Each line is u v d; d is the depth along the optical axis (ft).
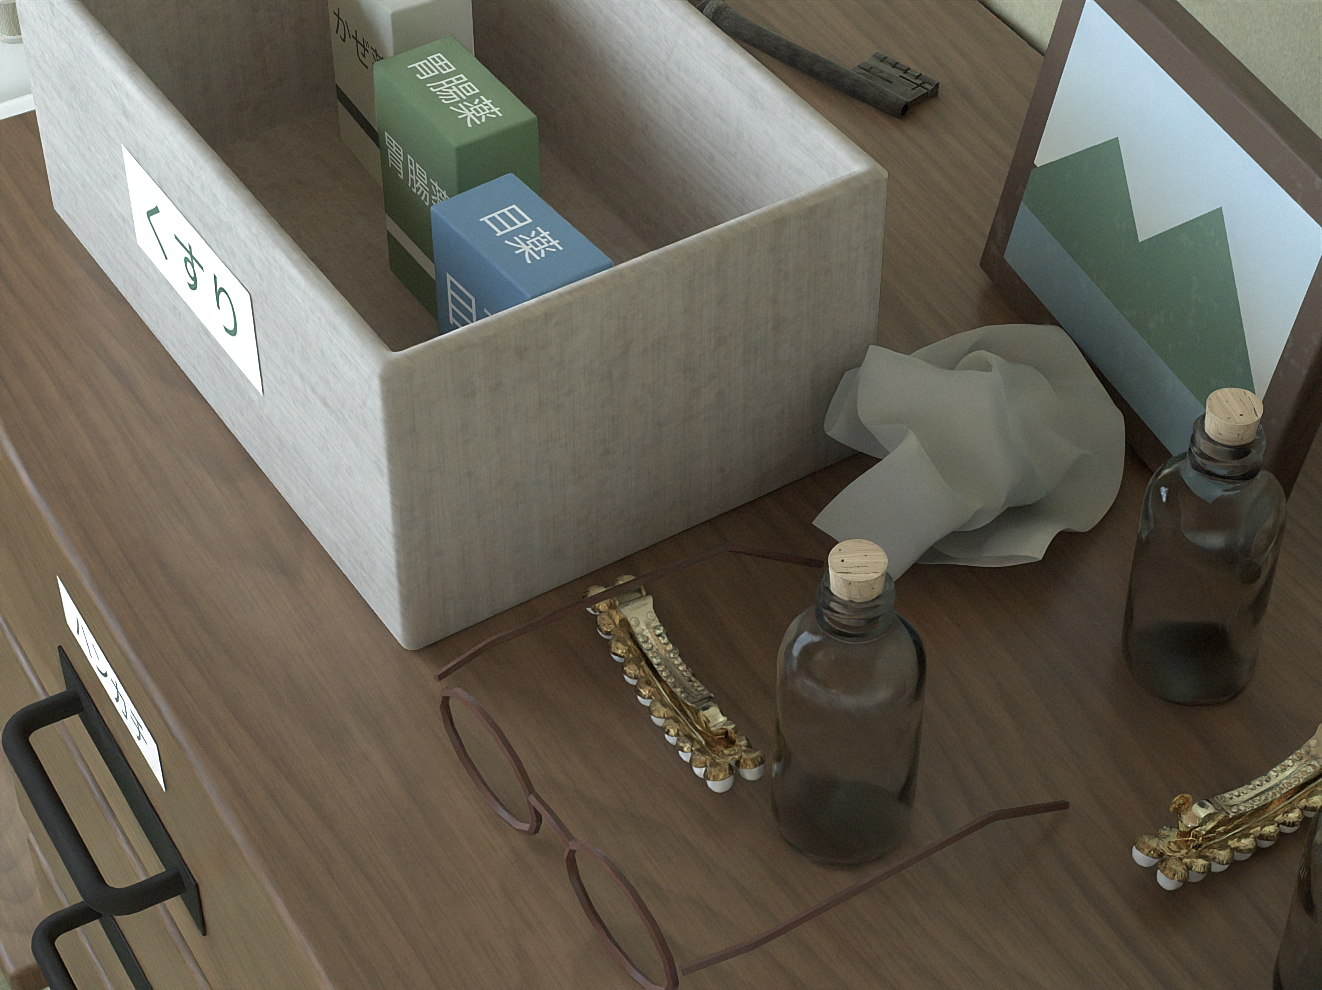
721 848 2.509
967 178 3.250
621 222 3.155
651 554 2.788
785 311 2.693
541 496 2.654
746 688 2.654
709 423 2.730
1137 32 2.786
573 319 2.533
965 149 3.292
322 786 2.564
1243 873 2.488
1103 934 2.438
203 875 2.803
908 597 2.744
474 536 2.634
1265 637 2.703
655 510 2.763
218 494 2.853
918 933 2.439
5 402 2.959
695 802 2.549
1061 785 2.564
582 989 2.395
